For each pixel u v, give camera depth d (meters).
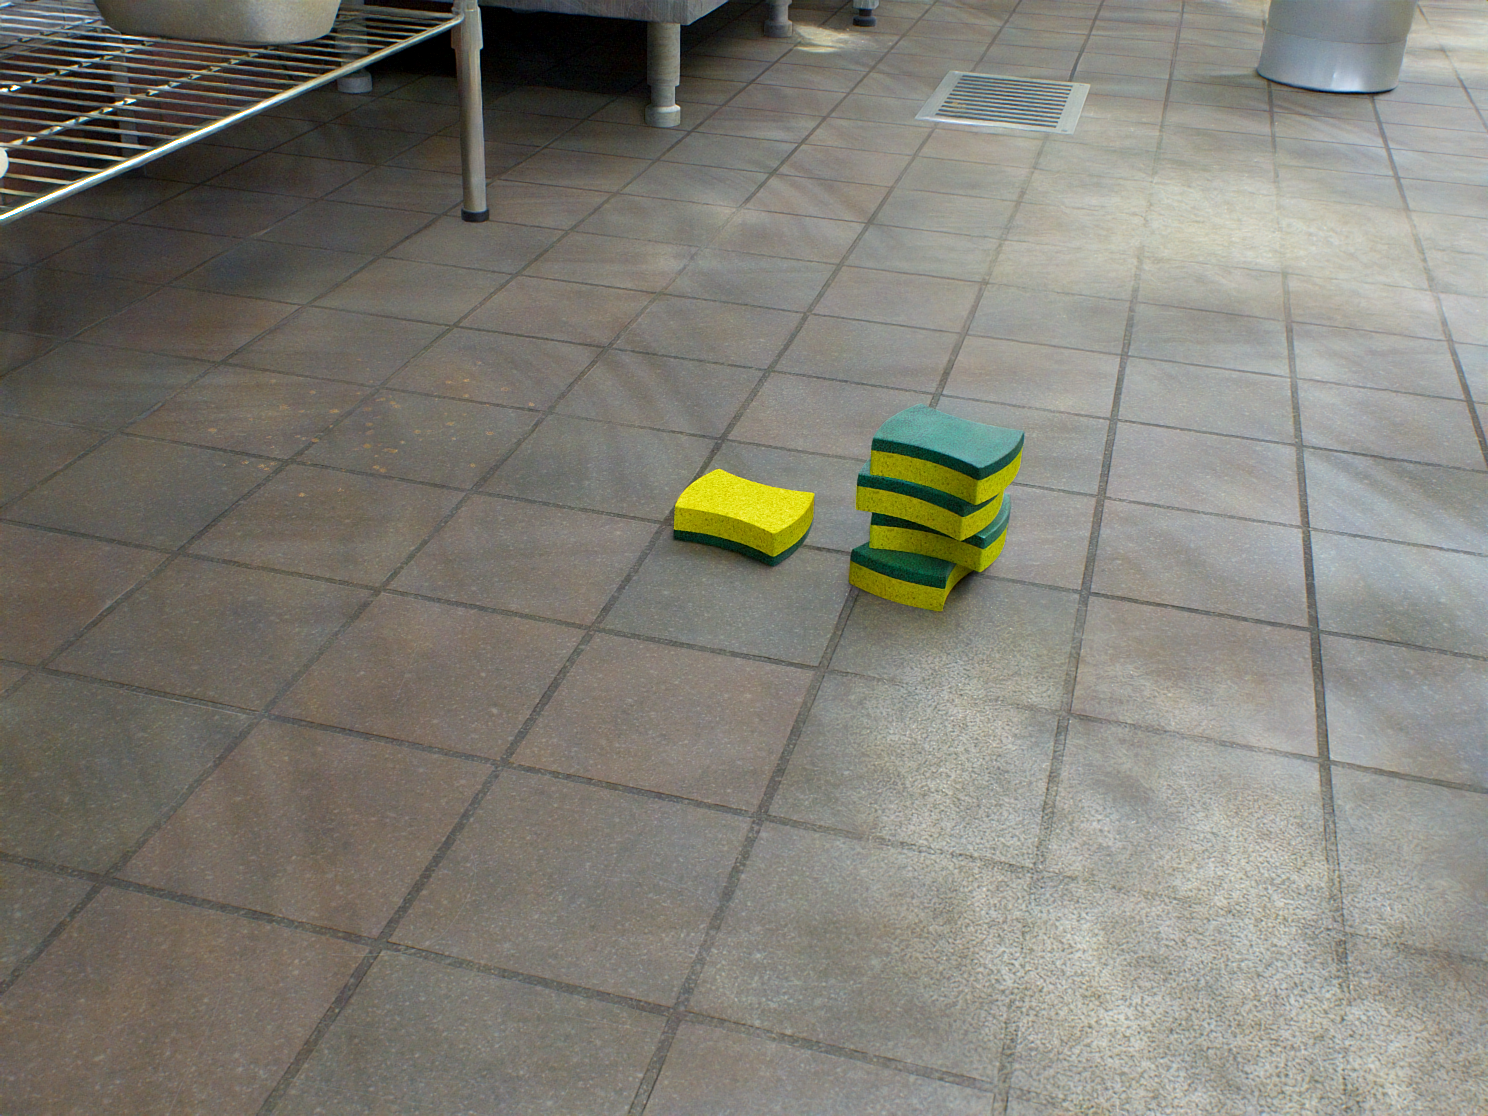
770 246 1.705
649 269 1.626
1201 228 1.820
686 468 1.229
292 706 0.934
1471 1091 0.712
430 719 0.928
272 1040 0.711
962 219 1.815
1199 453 1.289
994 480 1.019
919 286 1.612
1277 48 2.484
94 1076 0.689
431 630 1.013
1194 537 1.162
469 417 1.296
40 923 0.770
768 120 2.174
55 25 1.752
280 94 1.316
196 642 0.990
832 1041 0.723
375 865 0.815
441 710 0.937
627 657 0.994
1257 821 0.875
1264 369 1.453
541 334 1.460
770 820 0.859
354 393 1.329
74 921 0.772
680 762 0.901
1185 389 1.404
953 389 1.385
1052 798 0.886
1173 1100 0.701
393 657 0.984
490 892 0.801
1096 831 0.862
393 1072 0.698
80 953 0.753
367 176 1.873
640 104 2.225
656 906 0.797
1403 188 1.999
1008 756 0.918
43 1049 0.701
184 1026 0.716
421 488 1.183
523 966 0.757
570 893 0.803
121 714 0.921
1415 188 2.001
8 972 0.741
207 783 0.869
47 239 1.636
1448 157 2.141
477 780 0.880
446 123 2.096
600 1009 0.735
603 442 1.264
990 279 1.639
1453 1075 0.719
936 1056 0.718
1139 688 0.986
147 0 1.451
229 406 1.297
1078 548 1.141
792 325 1.504
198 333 1.430
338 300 1.515
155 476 1.184
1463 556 1.153
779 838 0.846
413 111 2.143
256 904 0.787
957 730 0.939
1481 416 1.377
